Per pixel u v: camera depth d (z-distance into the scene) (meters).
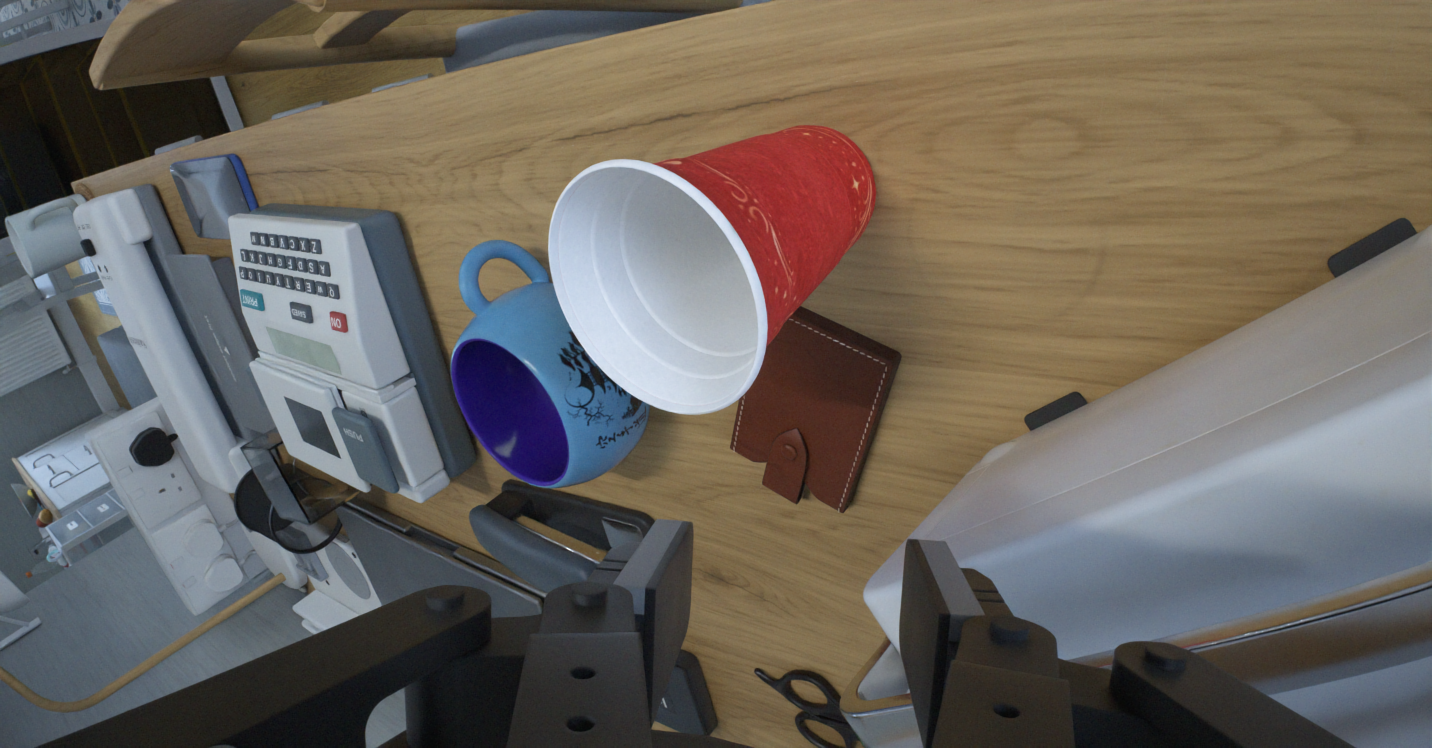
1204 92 0.209
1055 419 0.274
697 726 0.521
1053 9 0.222
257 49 0.618
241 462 0.803
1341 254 0.203
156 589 1.185
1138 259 0.241
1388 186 0.191
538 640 0.079
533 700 0.068
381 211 0.465
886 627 0.218
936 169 0.267
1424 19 0.168
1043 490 0.205
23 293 4.479
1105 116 0.228
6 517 4.562
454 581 0.642
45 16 2.516
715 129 0.312
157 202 0.709
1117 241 0.243
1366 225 0.198
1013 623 0.097
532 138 0.375
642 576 0.115
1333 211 0.202
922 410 0.317
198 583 1.041
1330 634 0.109
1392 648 0.103
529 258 0.398
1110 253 0.246
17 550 4.626
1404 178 0.188
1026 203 0.254
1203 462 0.151
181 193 0.655
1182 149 0.219
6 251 1.619
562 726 0.064
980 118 0.250
